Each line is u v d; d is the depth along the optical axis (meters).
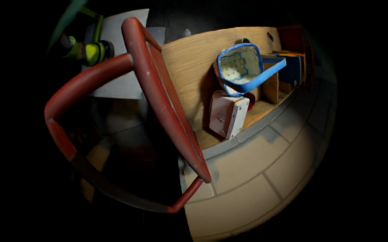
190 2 0.733
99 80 0.062
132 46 0.083
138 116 1.015
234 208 0.133
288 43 0.327
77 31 0.461
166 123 0.114
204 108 0.426
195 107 0.417
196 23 0.825
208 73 0.383
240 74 0.392
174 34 0.832
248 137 0.456
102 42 0.319
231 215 0.103
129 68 0.088
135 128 1.054
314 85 0.358
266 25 0.744
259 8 0.659
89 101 0.838
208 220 0.109
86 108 0.849
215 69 0.345
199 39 0.338
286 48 0.365
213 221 0.098
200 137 0.406
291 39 0.285
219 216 0.117
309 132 0.182
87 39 0.305
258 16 0.770
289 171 0.133
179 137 0.124
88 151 0.654
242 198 0.166
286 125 0.357
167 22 0.781
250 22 0.874
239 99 0.302
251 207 0.099
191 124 0.440
